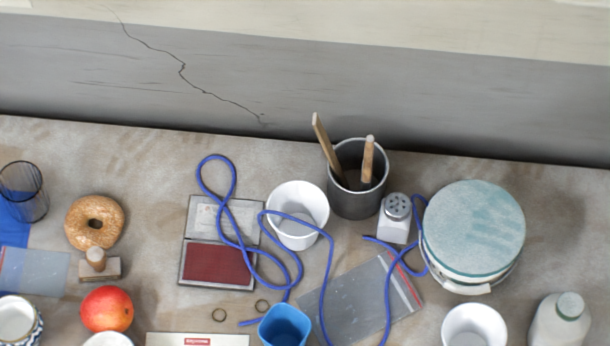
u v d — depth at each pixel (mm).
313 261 2247
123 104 2317
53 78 2259
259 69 2166
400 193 2186
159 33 2098
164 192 2291
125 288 2230
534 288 2230
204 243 2246
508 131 2269
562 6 1925
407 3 1956
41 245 2257
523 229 2141
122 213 2259
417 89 2174
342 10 1989
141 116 2350
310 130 2335
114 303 2146
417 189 2293
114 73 2224
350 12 1992
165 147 2320
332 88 2198
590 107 2171
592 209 2280
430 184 2296
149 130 2332
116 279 2235
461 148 2340
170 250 2254
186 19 2054
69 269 2242
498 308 2218
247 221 2267
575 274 2238
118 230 2249
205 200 2281
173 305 2219
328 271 2224
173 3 2017
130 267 2243
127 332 2203
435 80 2143
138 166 2308
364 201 2206
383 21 2005
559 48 2024
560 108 2184
